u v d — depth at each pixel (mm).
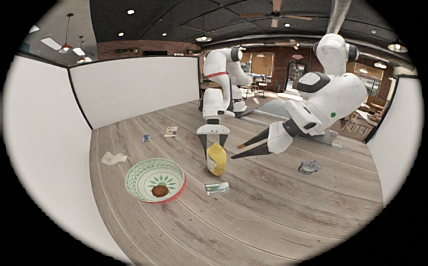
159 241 95
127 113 893
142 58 790
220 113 432
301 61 3772
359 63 1876
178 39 3603
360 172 211
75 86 472
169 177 353
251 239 112
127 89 819
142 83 899
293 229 112
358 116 1311
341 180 230
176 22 1978
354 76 103
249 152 253
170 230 146
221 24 2265
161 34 2753
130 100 876
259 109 2844
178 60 1053
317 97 169
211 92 482
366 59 1526
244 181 353
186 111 1069
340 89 124
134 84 848
